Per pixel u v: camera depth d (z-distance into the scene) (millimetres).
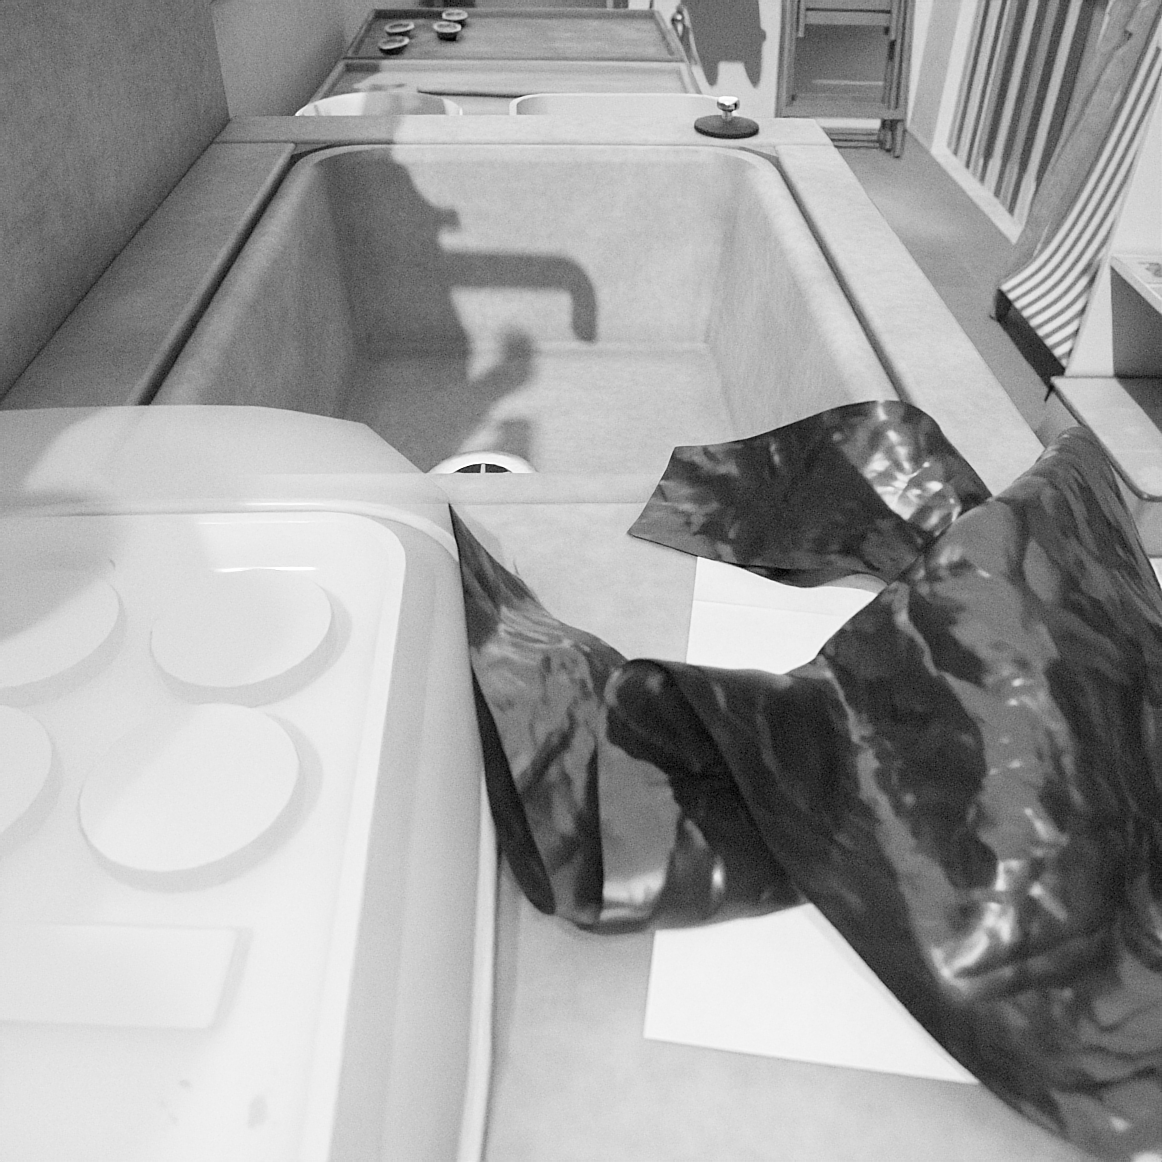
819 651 361
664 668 322
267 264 669
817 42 3646
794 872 277
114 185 665
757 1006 276
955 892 281
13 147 535
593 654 344
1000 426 513
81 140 616
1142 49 2123
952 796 297
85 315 595
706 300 911
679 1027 272
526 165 843
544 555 427
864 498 366
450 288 900
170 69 762
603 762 301
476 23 1679
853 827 300
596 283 902
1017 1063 256
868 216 735
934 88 3565
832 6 3401
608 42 1583
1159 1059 253
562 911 276
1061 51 2728
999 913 271
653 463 789
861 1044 268
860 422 372
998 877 276
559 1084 260
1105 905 279
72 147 604
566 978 283
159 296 616
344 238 863
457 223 868
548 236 877
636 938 293
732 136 868
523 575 417
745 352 797
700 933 293
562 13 1713
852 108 3528
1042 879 273
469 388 874
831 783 311
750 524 416
